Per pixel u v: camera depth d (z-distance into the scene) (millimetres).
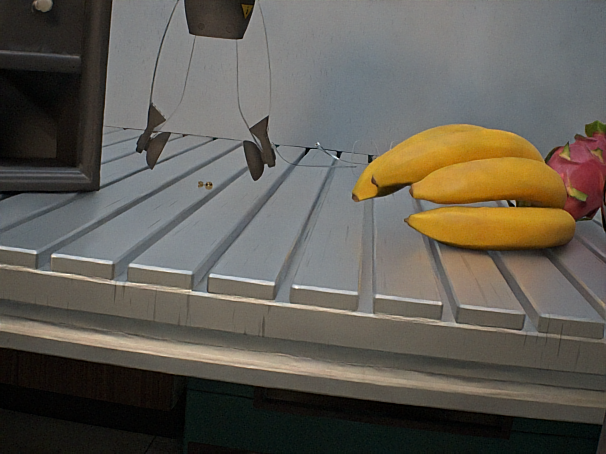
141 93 1315
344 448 1437
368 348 486
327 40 1281
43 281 496
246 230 623
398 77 1276
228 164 997
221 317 491
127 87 1313
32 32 672
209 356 512
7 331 515
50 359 1821
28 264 495
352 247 603
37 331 518
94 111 697
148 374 1803
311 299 484
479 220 625
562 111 1270
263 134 767
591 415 493
